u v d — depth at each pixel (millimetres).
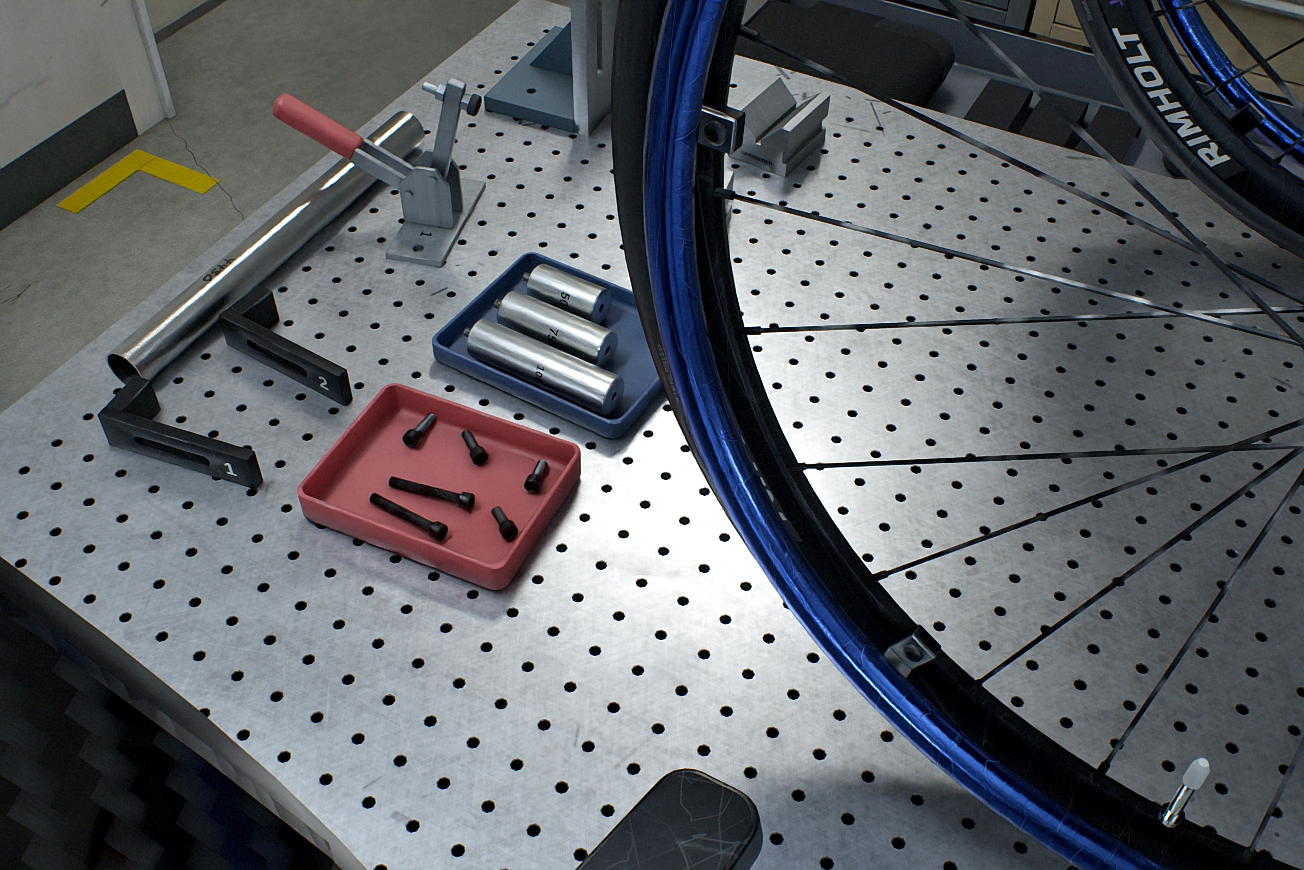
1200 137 882
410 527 732
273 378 818
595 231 925
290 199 946
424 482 755
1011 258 909
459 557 694
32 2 2177
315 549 724
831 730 649
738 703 659
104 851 103
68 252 2242
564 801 620
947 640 687
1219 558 727
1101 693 665
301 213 892
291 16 2805
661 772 632
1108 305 876
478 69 1072
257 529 733
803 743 644
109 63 2365
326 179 916
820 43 1509
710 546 729
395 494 748
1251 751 643
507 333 806
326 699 658
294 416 795
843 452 780
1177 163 903
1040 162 990
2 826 97
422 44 2732
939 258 908
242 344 826
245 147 2465
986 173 979
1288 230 890
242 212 2326
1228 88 887
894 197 957
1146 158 1481
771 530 548
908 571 719
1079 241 923
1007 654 681
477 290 879
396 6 2841
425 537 727
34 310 2137
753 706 658
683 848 172
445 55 2702
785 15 1553
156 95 2491
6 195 2264
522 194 954
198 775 112
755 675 670
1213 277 897
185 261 2229
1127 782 631
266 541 727
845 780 630
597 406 781
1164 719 655
